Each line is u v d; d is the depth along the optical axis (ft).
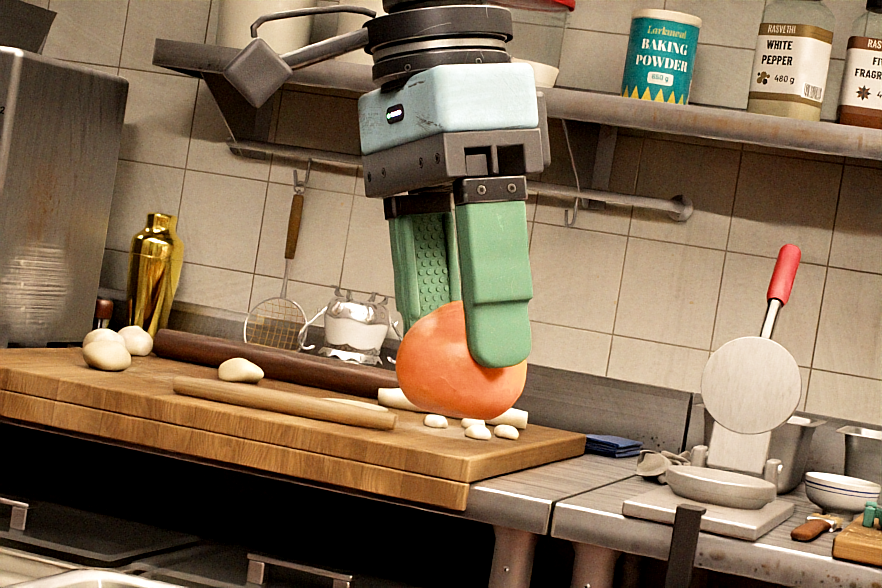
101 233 9.469
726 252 9.093
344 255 9.741
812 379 8.940
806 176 8.980
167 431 7.180
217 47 9.037
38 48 9.219
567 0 8.808
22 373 7.402
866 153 8.023
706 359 9.108
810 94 8.337
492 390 2.722
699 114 8.263
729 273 9.085
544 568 8.940
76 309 9.348
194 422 7.152
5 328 8.735
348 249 9.734
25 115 8.627
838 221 8.924
